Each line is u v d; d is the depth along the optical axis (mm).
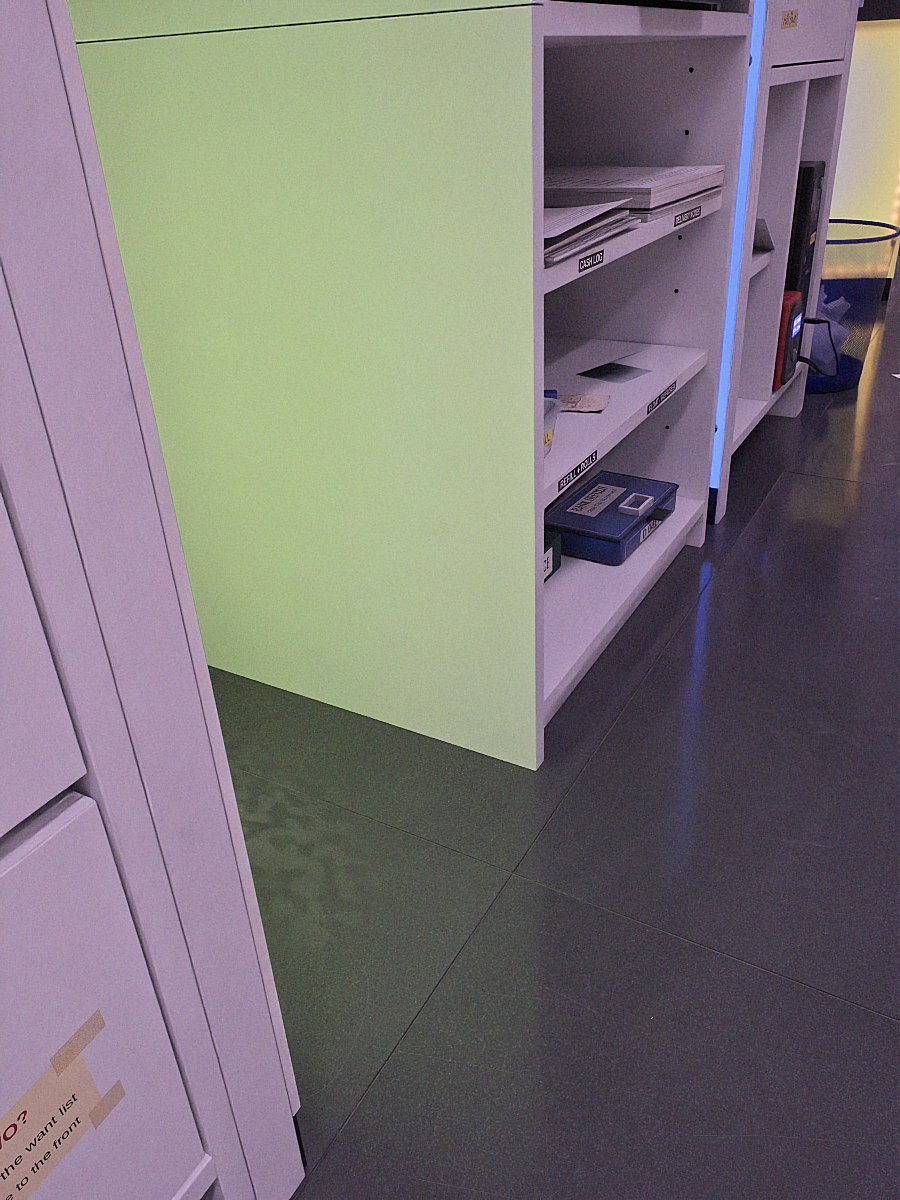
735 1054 653
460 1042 671
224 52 737
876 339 2226
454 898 787
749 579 1240
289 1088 554
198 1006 458
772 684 1032
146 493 360
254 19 712
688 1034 668
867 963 712
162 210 840
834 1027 667
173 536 379
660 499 1207
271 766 949
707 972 712
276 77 725
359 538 901
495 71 640
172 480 1000
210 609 1068
